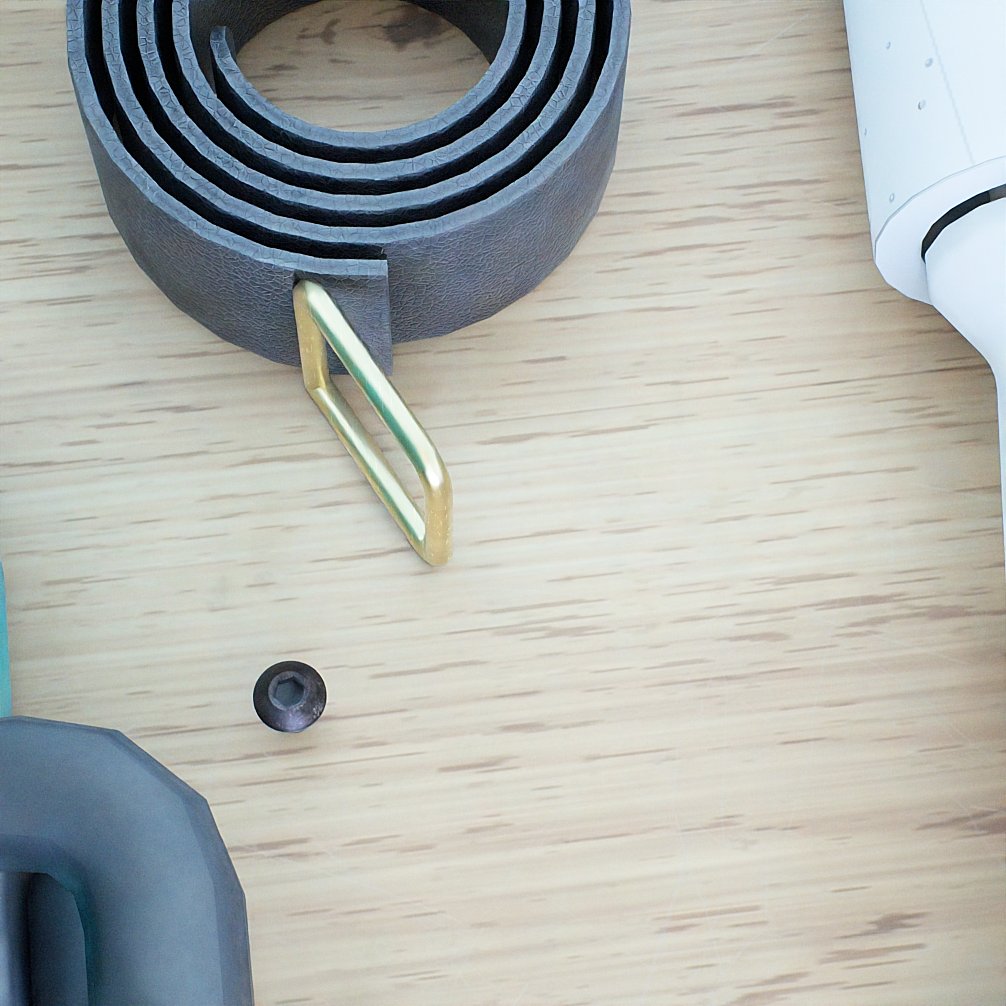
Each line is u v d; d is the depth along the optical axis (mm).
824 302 401
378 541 386
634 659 379
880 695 378
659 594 383
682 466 391
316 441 392
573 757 374
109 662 378
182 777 372
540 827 370
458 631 381
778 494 389
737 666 379
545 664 379
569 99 374
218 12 397
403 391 395
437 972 362
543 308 400
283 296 371
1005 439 361
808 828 370
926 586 384
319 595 383
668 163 410
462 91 415
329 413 390
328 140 370
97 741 249
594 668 379
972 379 397
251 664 378
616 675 378
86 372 396
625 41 377
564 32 401
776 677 378
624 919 365
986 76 359
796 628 381
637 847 369
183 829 245
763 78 416
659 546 386
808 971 362
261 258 363
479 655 379
